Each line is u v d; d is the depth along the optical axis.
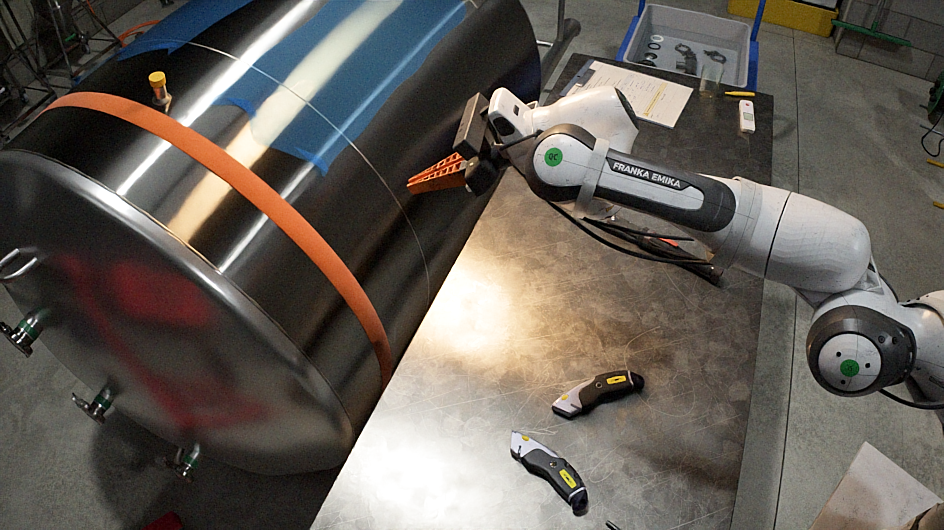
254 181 1.004
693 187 0.644
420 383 1.004
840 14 3.511
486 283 1.143
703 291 1.112
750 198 0.641
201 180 0.952
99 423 1.178
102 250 0.875
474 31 1.536
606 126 0.773
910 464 1.718
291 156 1.068
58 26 3.357
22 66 3.594
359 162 1.173
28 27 3.623
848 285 0.611
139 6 4.409
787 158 2.765
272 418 1.071
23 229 0.902
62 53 3.663
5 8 3.419
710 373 0.995
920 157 2.779
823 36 3.637
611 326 1.068
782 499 1.692
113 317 0.928
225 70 1.081
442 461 0.911
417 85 1.336
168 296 0.901
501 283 1.142
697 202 0.642
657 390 0.978
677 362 1.012
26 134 0.966
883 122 2.982
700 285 1.122
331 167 1.121
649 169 0.661
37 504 1.706
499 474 0.894
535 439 0.930
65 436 1.885
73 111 0.979
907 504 0.865
